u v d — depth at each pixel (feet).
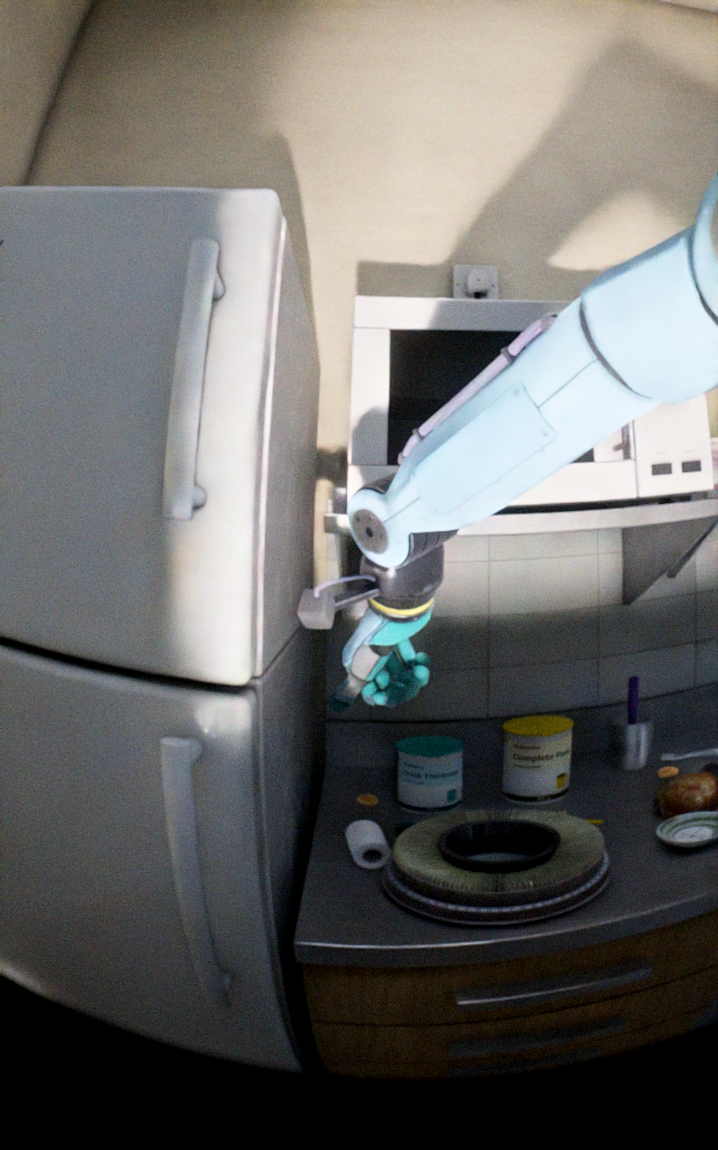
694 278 0.931
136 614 1.353
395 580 1.570
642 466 2.479
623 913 1.055
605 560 3.410
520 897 1.164
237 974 0.796
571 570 3.379
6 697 1.179
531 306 2.756
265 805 1.307
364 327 2.673
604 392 1.098
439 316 2.710
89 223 1.808
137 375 1.627
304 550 2.766
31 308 1.678
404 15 5.115
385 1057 0.570
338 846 1.739
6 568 1.351
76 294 1.709
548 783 2.204
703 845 1.417
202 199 1.867
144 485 1.503
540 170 4.542
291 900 1.425
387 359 2.617
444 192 4.408
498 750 2.844
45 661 1.266
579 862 1.307
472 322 2.708
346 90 4.732
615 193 4.507
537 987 0.862
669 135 4.783
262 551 1.654
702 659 3.127
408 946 0.987
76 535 1.423
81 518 1.444
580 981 0.856
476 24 5.126
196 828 0.989
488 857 1.602
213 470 1.539
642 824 1.751
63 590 1.352
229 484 1.528
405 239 4.237
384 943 1.002
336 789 2.397
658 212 4.468
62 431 1.538
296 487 2.490
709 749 2.408
